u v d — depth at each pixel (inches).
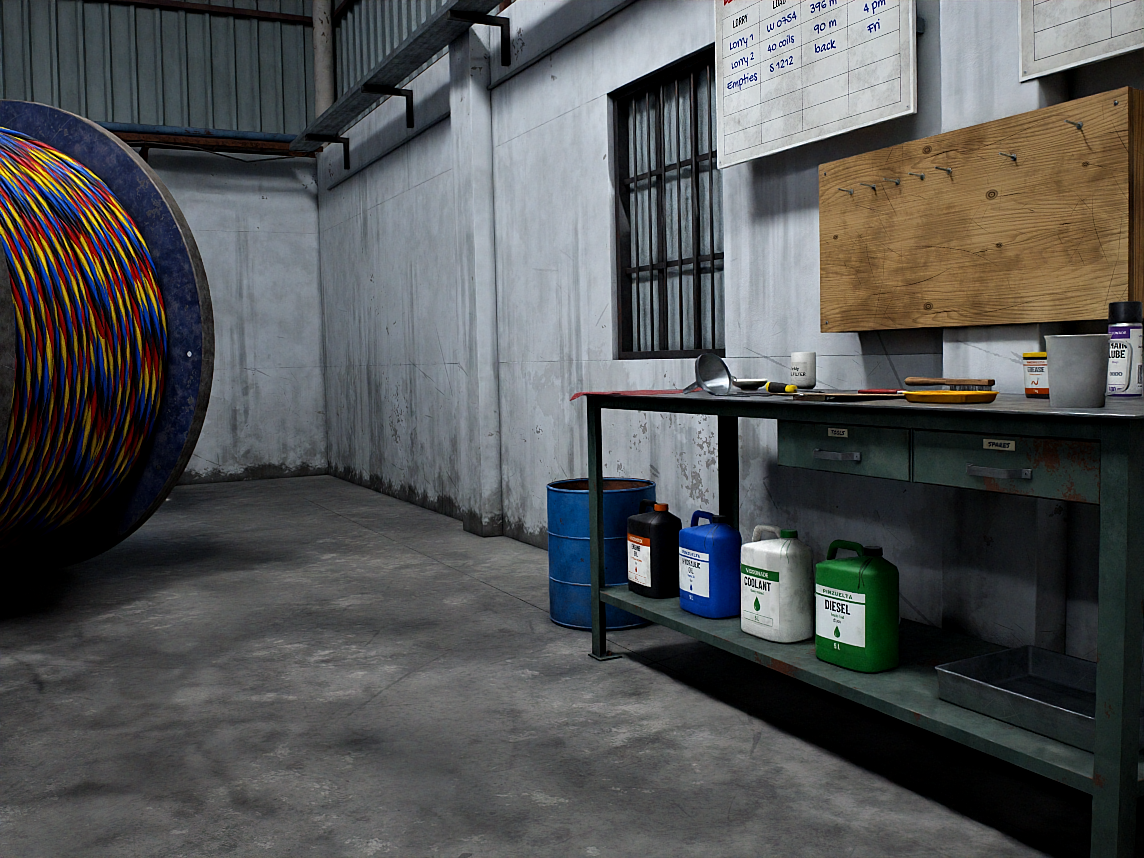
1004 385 99.77
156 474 182.26
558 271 193.22
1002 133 97.05
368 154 295.31
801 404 90.88
